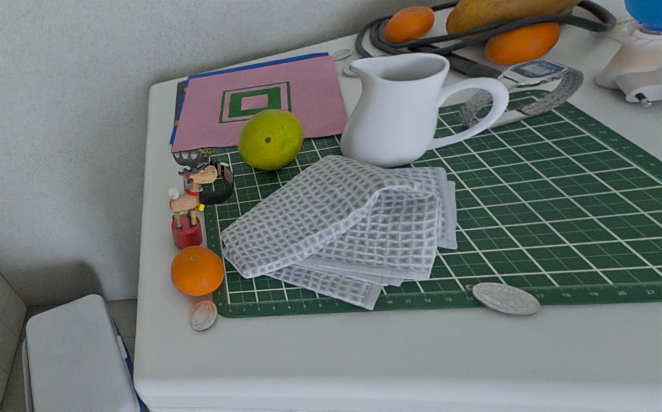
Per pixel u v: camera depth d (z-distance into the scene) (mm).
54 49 743
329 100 498
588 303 268
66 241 1210
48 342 1009
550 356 255
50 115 859
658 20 334
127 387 864
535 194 329
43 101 834
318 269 330
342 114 472
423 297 297
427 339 280
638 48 358
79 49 737
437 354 272
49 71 779
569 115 373
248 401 309
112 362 914
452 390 259
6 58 767
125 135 879
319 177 356
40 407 891
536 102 395
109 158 936
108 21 693
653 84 352
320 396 285
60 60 758
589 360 249
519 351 261
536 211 319
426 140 371
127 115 838
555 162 344
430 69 360
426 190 294
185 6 661
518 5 442
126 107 823
